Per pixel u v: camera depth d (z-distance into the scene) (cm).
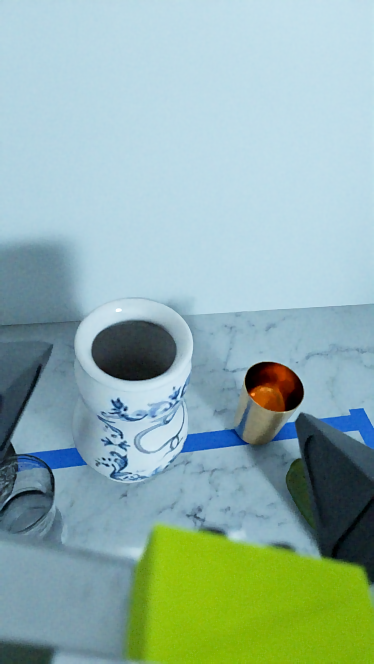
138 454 46.0
